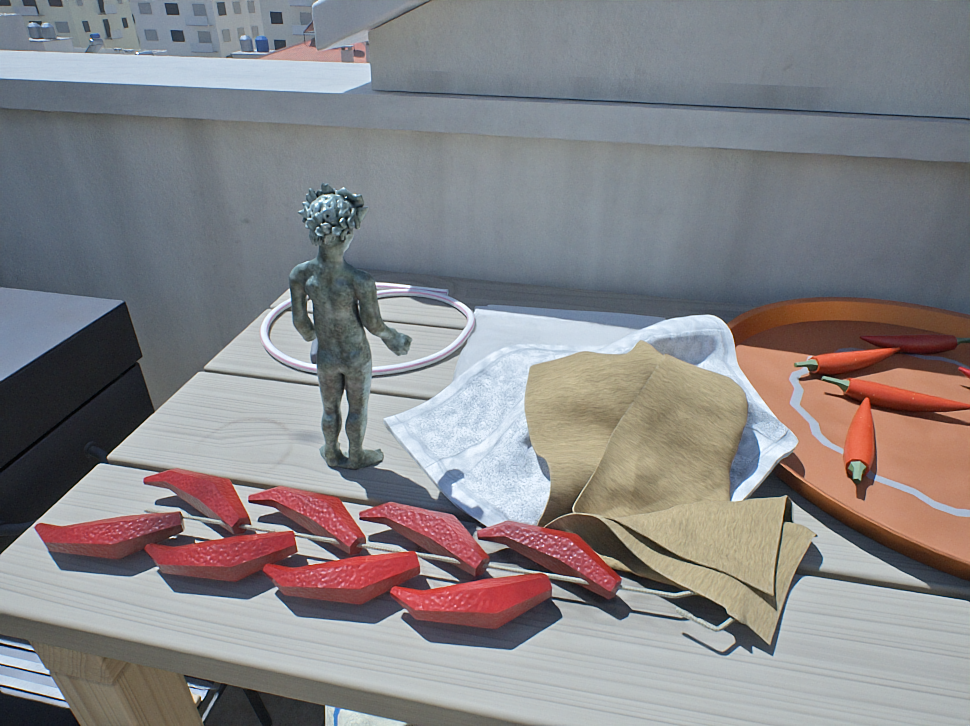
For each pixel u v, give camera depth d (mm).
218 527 357
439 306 602
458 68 573
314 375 495
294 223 687
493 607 290
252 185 673
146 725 380
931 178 541
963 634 304
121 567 331
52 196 731
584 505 353
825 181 559
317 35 552
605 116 549
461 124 577
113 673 345
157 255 745
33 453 506
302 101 595
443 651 293
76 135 684
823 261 596
